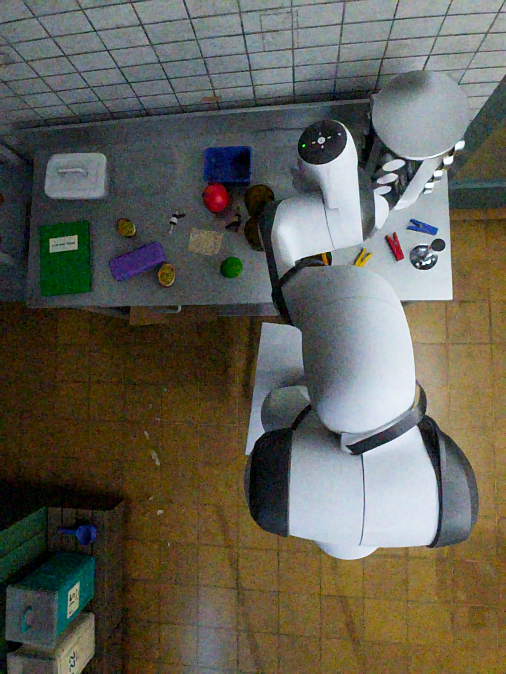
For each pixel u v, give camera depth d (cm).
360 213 52.8
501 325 172.9
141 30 74.7
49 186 103.4
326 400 32.0
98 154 102.1
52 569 154.4
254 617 178.2
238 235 103.0
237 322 189.0
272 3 68.9
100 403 195.4
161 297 104.7
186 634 181.8
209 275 103.3
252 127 102.4
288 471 33.2
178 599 183.4
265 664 176.1
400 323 35.1
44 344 201.8
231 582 180.7
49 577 147.7
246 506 182.3
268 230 55.6
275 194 102.5
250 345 187.4
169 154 107.3
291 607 176.4
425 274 96.0
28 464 198.4
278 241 52.9
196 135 106.1
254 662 176.8
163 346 193.1
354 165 53.0
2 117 101.7
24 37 75.7
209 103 97.1
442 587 168.5
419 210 97.3
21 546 157.6
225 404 187.0
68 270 107.3
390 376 30.7
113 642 173.9
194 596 182.6
